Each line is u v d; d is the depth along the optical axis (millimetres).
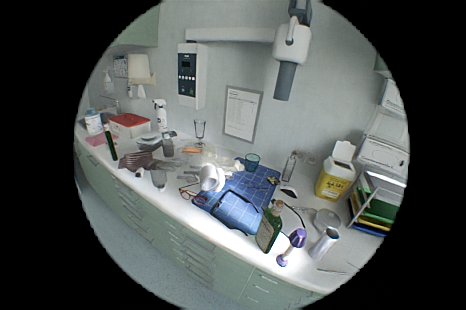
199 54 777
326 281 379
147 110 1290
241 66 790
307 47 446
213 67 861
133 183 637
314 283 377
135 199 770
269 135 878
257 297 629
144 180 666
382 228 489
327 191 684
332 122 705
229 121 953
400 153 539
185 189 659
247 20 679
